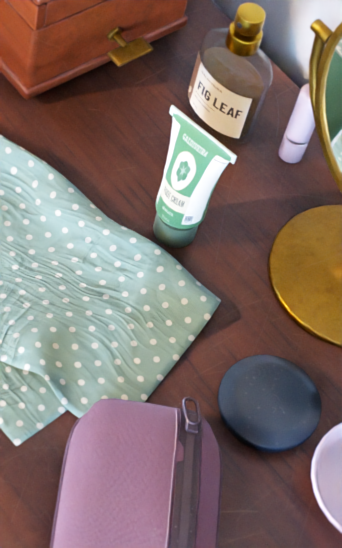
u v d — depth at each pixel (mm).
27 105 903
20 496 740
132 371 796
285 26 972
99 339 805
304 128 883
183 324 819
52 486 747
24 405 772
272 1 971
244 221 879
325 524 763
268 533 754
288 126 893
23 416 768
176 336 815
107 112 912
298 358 825
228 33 852
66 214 839
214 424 788
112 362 797
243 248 866
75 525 696
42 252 834
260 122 932
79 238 837
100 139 898
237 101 874
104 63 927
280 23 976
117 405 748
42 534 729
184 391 797
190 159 788
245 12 837
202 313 819
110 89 925
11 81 900
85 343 802
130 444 726
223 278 850
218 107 888
